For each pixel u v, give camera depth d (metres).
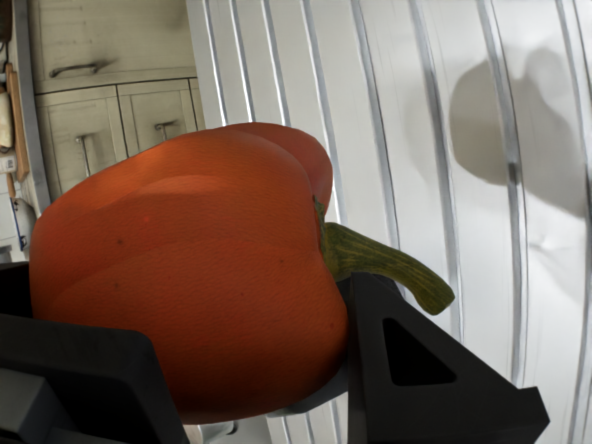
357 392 0.075
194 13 0.446
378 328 0.080
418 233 0.290
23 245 0.962
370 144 0.305
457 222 0.264
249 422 0.886
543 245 0.219
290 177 0.087
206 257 0.077
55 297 0.082
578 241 0.201
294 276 0.078
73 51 0.962
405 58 0.264
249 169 0.082
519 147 0.219
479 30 0.218
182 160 0.081
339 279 0.104
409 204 0.291
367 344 0.076
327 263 0.100
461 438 0.057
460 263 0.268
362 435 0.064
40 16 0.897
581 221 0.198
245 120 0.416
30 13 0.876
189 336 0.074
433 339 0.076
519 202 0.238
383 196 0.308
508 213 0.234
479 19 0.216
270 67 0.369
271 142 0.095
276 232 0.081
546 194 0.212
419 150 0.274
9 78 0.920
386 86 0.282
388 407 0.063
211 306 0.074
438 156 0.266
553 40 0.185
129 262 0.078
